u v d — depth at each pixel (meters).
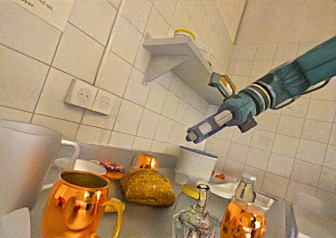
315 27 1.413
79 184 0.348
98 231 0.339
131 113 0.863
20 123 0.370
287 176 1.303
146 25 0.825
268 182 1.357
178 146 1.294
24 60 0.501
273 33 1.575
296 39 1.467
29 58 0.509
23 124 0.374
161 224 0.435
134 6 0.752
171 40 0.732
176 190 0.746
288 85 0.344
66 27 0.567
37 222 0.314
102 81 0.706
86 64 0.642
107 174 0.623
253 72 1.592
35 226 0.304
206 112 1.550
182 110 1.235
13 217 0.173
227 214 0.424
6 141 0.280
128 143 0.889
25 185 0.303
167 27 0.941
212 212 0.618
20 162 0.290
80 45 0.612
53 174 0.537
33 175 0.310
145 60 0.865
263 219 0.399
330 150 1.208
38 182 0.324
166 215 0.491
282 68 0.342
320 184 1.198
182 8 1.007
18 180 0.294
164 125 1.102
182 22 1.033
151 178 0.526
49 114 0.579
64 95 0.604
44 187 0.357
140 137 0.950
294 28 1.493
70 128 0.643
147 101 0.935
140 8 0.779
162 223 0.441
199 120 1.484
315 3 1.449
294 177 1.280
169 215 0.496
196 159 0.981
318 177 1.211
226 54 1.653
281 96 0.335
